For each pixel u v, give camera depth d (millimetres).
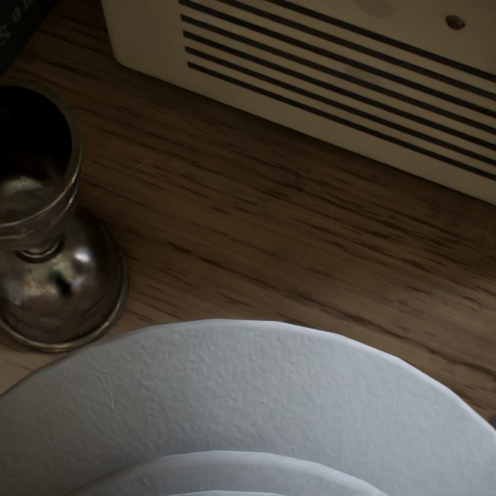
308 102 425
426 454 86
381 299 438
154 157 460
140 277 444
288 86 421
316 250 445
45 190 392
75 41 478
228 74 431
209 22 407
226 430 85
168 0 406
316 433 85
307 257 444
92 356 86
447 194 450
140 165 459
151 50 439
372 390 86
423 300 437
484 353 430
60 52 476
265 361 85
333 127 433
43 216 357
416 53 374
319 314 437
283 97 429
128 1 417
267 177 455
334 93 413
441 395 87
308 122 437
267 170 456
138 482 81
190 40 422
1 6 448
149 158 460
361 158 457
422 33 365
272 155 458
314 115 431
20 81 363
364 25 373
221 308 439
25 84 363
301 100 426
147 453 85
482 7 343
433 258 442
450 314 435
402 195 451
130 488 81
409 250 444
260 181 455
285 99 429
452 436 87
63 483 86
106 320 435
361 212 449
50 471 86
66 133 369
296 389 85
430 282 439
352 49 386
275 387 85
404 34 369
